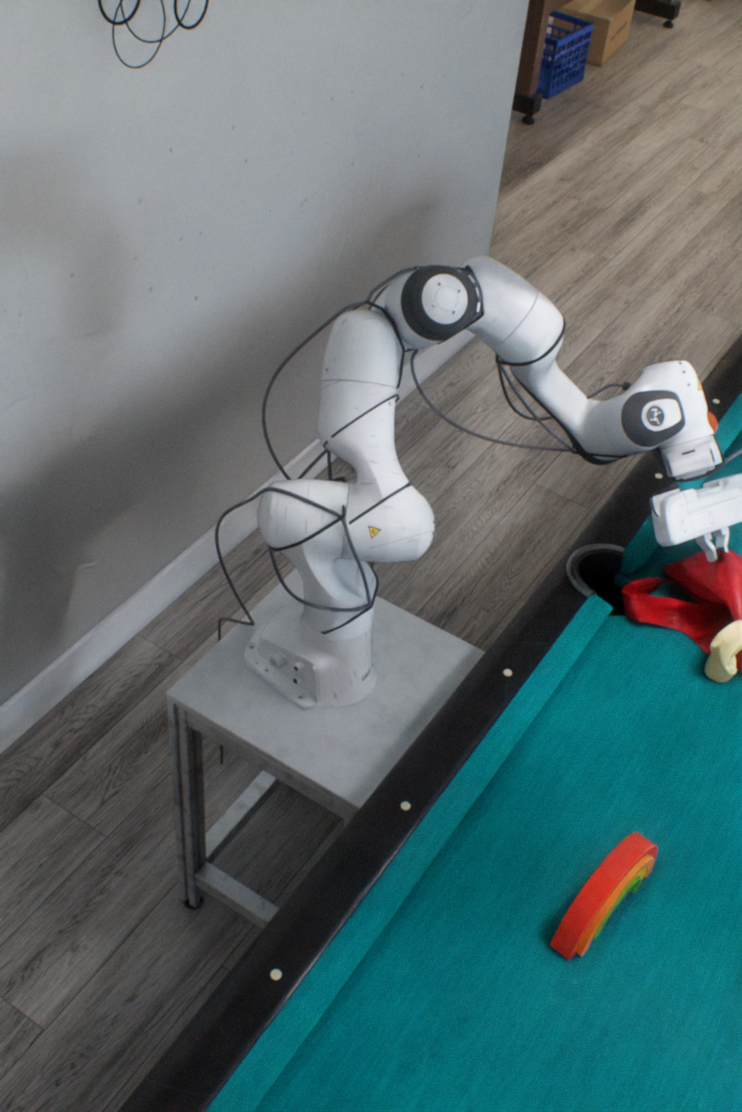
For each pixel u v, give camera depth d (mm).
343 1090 1339
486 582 3040
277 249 2650
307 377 3033
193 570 2924
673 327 4013
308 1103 1326
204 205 2351
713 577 1871
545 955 1479
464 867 1562
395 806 1575
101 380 2308
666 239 4467
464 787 1605
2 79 1787
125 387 2384
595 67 5677
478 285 1676
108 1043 2108
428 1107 1333
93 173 2042
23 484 2240
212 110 2245
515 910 1522
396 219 3081
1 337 2021
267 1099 1326
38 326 2088
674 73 5700
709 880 1576
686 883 1570
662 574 2005
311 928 1437
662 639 1894
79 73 1915
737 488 1902
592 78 5573
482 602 2987
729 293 4209
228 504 2962
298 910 1455
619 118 5257
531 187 4696
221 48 2190
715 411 2295
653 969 1477
